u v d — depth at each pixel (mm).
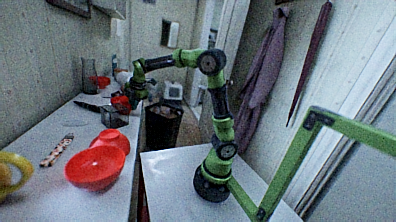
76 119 597
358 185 772
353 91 655
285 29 1022
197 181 581
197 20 2966
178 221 475
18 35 451
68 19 719
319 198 873
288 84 977
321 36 774
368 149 705
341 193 808
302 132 326
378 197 767
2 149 401
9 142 441
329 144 733
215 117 492
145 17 2838
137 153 1475
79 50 850
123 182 378
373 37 617
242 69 1463
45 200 306
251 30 1365
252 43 1342
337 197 821
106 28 1347
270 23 1153
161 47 3138
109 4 1006
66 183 348
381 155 699
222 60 414
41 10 539
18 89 461
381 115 658
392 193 743
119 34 1916
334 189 810
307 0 888
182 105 3197
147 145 1691
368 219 819
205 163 588
